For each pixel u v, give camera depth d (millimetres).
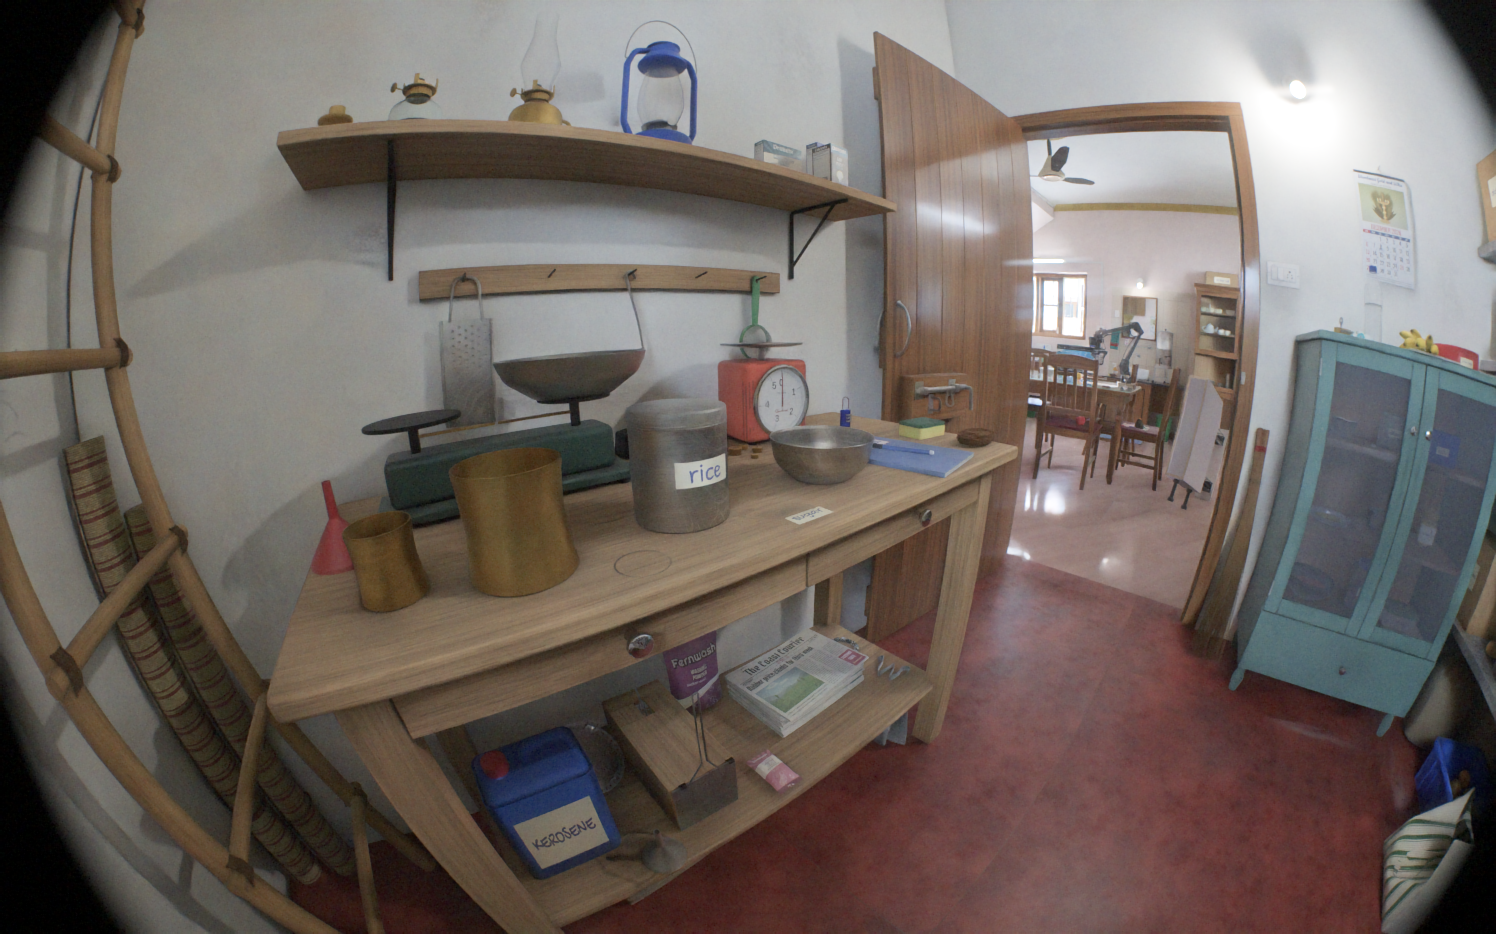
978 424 1680
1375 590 590
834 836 866
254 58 275
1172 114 1065
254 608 495
